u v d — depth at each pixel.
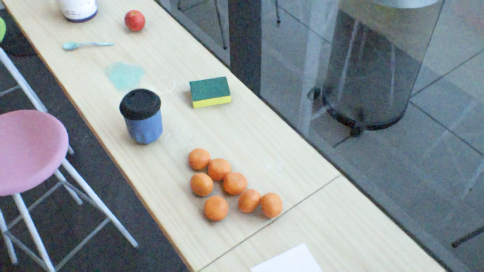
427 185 2.316
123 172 1.094
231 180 1.026
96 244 2.124
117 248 2.110
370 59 2.208
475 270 2.027
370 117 2.483
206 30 3.146
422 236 1.616
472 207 2.232
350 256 0.948
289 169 1.091
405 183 2.325
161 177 1.079
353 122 2.528
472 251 2.085
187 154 1.123
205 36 2.349
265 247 0.962
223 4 3.341
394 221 1.674
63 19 1.481
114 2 1.539
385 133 2.539
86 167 2.408
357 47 2.204
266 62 2.928
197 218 1.008
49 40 1.412
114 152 1.129
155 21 1.469
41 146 1.510
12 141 1.526
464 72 2.851
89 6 1.443
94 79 1.298
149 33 1.430
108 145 1.143
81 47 1.389
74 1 1.401
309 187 1.058
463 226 2.166
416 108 2.658
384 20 2.035
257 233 0.983
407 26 2.046
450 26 3.149
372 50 2.168
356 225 0.994
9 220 2.210
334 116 2.595
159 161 1.110
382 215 1.009
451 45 3.019
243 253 0.954
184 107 1.224
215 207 0.983
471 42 3.037
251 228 0.991
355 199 1.036
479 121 2.589
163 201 1.037
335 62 2.402
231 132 1.167
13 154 1.490
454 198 2.266
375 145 2.485
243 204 0.982
